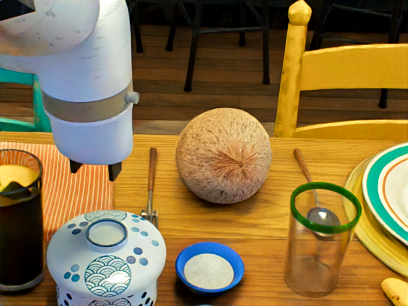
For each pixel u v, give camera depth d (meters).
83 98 0.591
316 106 2.540
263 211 0.933
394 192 0.948
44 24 0.459
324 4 2.449
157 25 2.949
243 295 0.817
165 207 0.927
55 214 0.896
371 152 1.052
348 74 1.117
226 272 0.812
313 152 1.042
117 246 0.718
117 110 0.612
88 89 0.586
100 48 0.566
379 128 1.162
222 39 2.890
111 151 0.638
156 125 2.385
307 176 0.973
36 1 0.433
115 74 0.591
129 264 0.715
